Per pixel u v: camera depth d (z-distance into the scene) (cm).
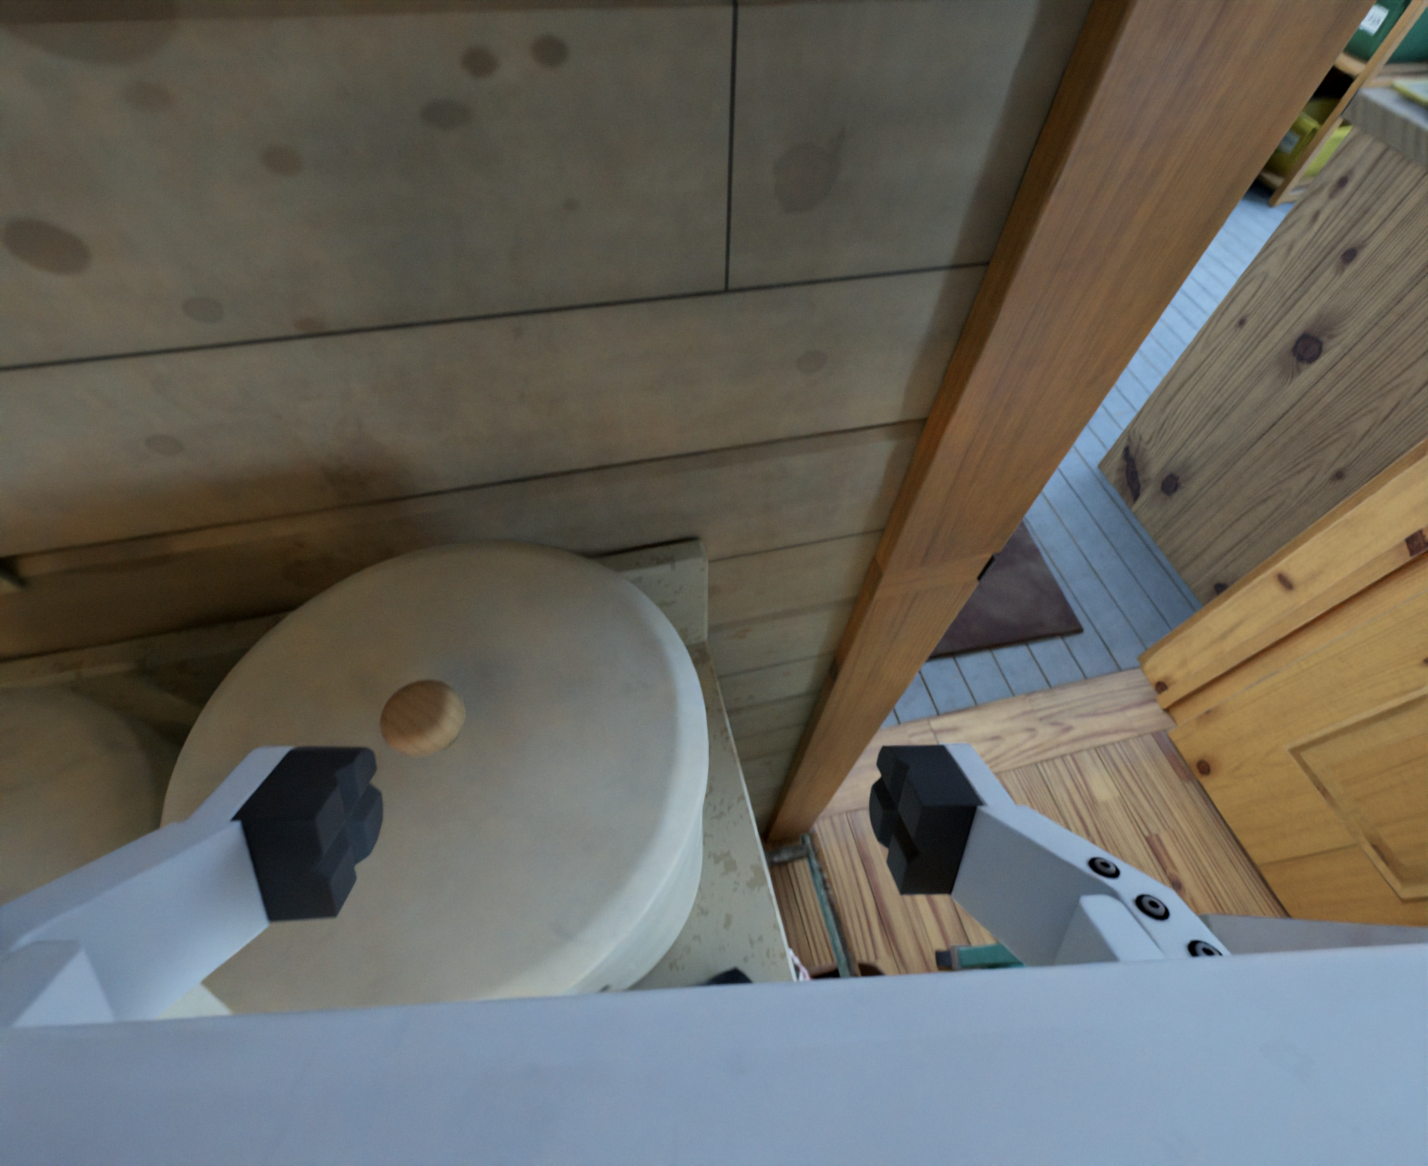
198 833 7.5
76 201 17.0
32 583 27.3
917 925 116.7
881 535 41.5
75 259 18.0
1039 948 8.7
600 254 21.6
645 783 18.4
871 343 27.9
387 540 30.5
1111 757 135.9
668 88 18.2
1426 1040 5.5
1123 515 173.3
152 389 21.6
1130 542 168.2
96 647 30.8
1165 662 140.5
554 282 22.0
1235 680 124.7
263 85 16.0
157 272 18.8
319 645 20.1
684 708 19.8
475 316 22.4
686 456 31.7
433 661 19.7
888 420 32.4
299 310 20.7
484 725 18.7
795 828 116.6
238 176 17.4
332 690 19.2
